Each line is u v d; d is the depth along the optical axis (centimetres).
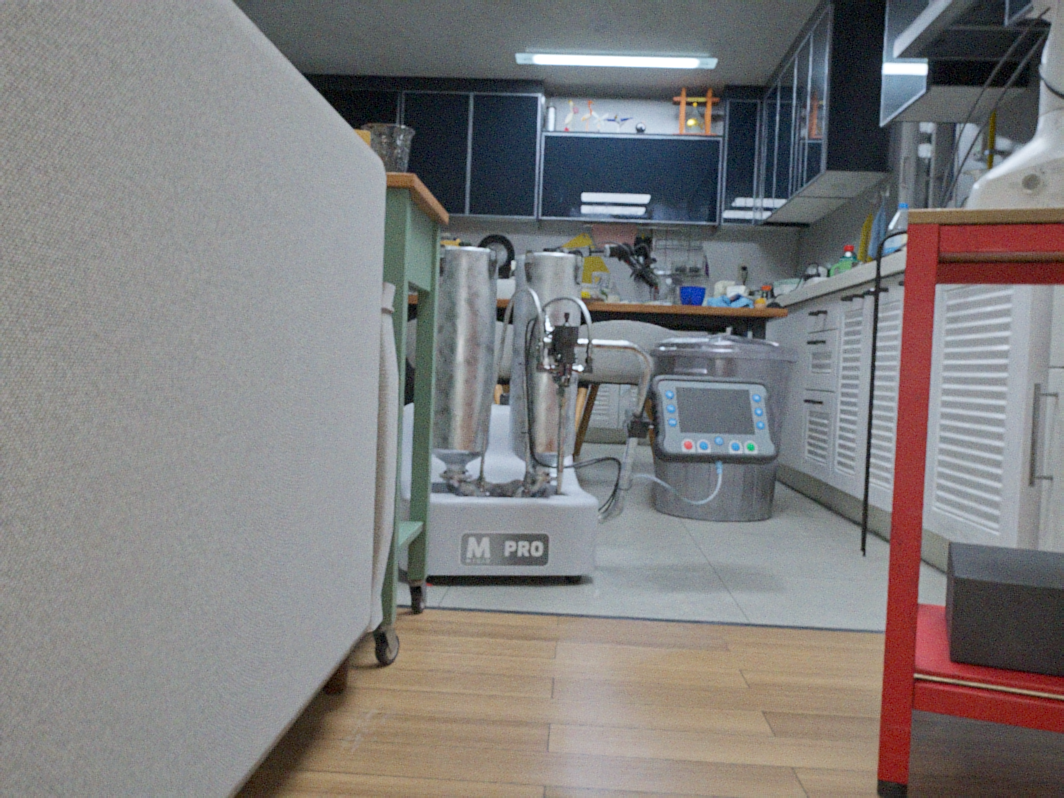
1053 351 186.0
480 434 210.0
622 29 531.3
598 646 163.4
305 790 104.4
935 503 236.2
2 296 42.4
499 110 631.3
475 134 632.7
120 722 55.4
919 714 136.4
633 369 351.4
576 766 113.7
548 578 214.6
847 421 315.4
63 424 47.9
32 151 44.2
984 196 116.1
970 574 111.7
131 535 55.8
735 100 623.3
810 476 380.6
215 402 67.9
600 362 350.8
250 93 72.2
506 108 631.1
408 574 177.6
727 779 111.8
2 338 42.5
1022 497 191.1
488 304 209.6
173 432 61.0
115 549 53.9
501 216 633.5
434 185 635.2
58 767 48.8
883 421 278.9
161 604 60.3
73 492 49.1
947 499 228.2
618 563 234.5
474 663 151.3
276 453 82.3
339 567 106.6
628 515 313.3
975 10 277.6
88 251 49.6
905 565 107.0
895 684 107.7
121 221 53.0
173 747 63.1
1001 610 108.9
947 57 319.3
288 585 87.5
